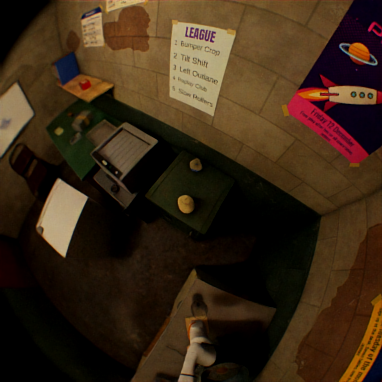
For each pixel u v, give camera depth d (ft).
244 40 1.148
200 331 1.491
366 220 1.655
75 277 3.022
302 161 2.161
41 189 3.637
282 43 1.018
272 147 2.257
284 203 3.305
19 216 2.166
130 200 3.101
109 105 3.405
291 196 2.980
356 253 1.533
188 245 5.081
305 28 0.768
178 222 3.199
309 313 1.567
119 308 3.198
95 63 2.055
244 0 0.719
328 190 2.306
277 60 1.204
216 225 5.697
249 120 2.060
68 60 1.721
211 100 2.051
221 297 2.230
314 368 0.630
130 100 2.827
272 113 1.794
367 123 1.146
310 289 1.945
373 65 0.647
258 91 1.630
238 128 2.278
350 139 1.438
